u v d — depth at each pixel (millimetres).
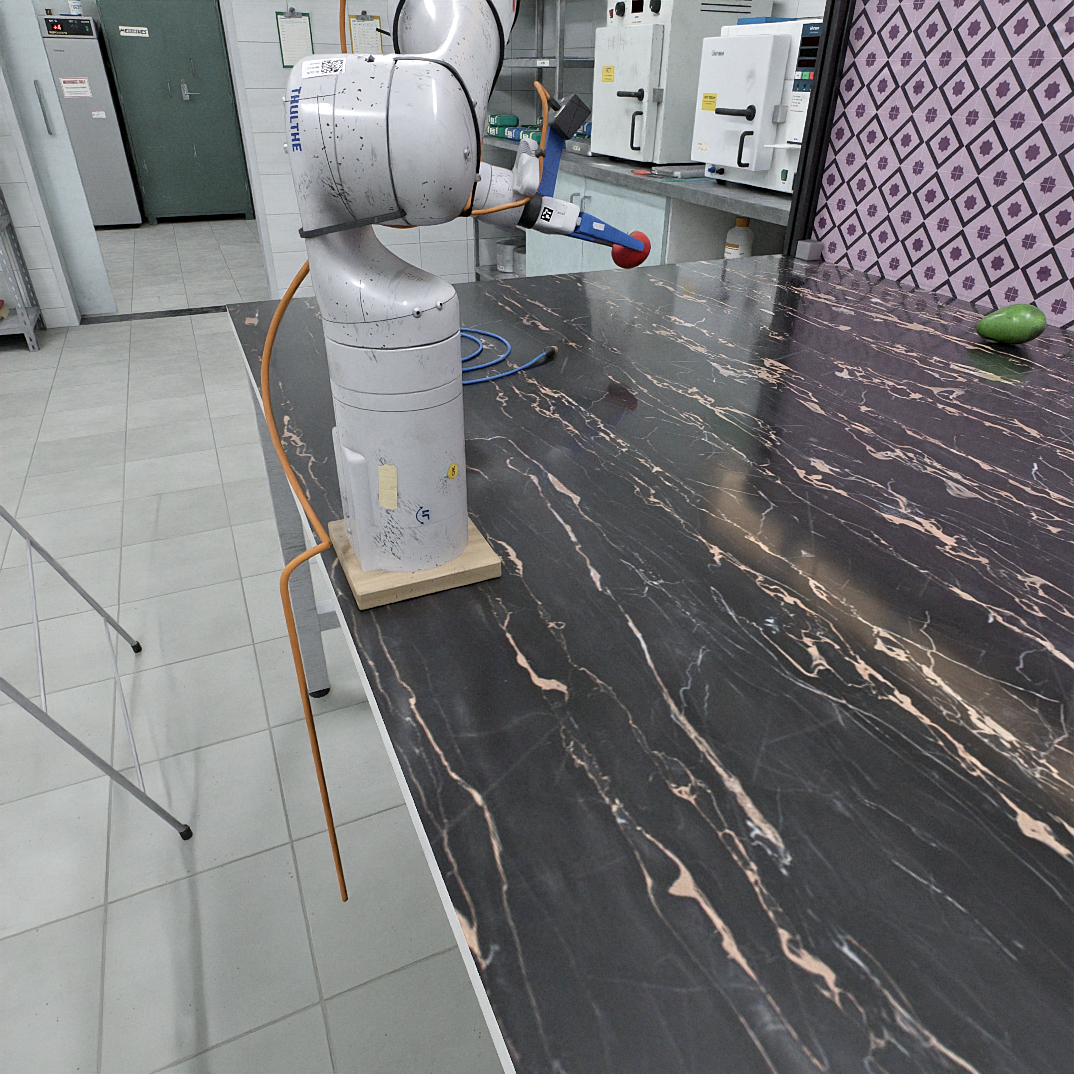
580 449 797
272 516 2348
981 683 497
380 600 555
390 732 453
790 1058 306
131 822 1392
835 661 514
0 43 3515
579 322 1202
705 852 386
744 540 646
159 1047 1074
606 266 2853
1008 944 347
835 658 516
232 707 1646
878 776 430
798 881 373
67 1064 1054
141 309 4321
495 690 485
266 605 1960
